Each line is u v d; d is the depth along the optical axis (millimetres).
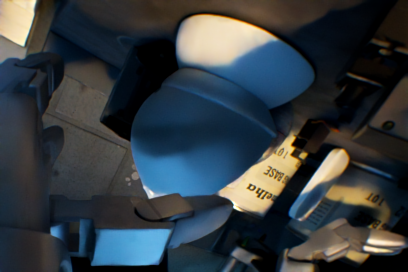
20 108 128
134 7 235
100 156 711
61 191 724
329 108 246
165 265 840
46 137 226
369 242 280
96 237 125
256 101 192
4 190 106
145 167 220
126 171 749
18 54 567
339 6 123
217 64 187
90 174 725
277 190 402
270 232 997
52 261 91
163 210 134
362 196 384
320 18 137
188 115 189
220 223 159
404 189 368
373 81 105
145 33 288
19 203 106
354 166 394
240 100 186
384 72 103
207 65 192
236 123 186
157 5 210
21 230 93
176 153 196
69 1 317
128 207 133
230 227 936
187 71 202
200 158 191
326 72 186
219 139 186
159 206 136
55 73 197
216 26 178
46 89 175
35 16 547
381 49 100
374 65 104
